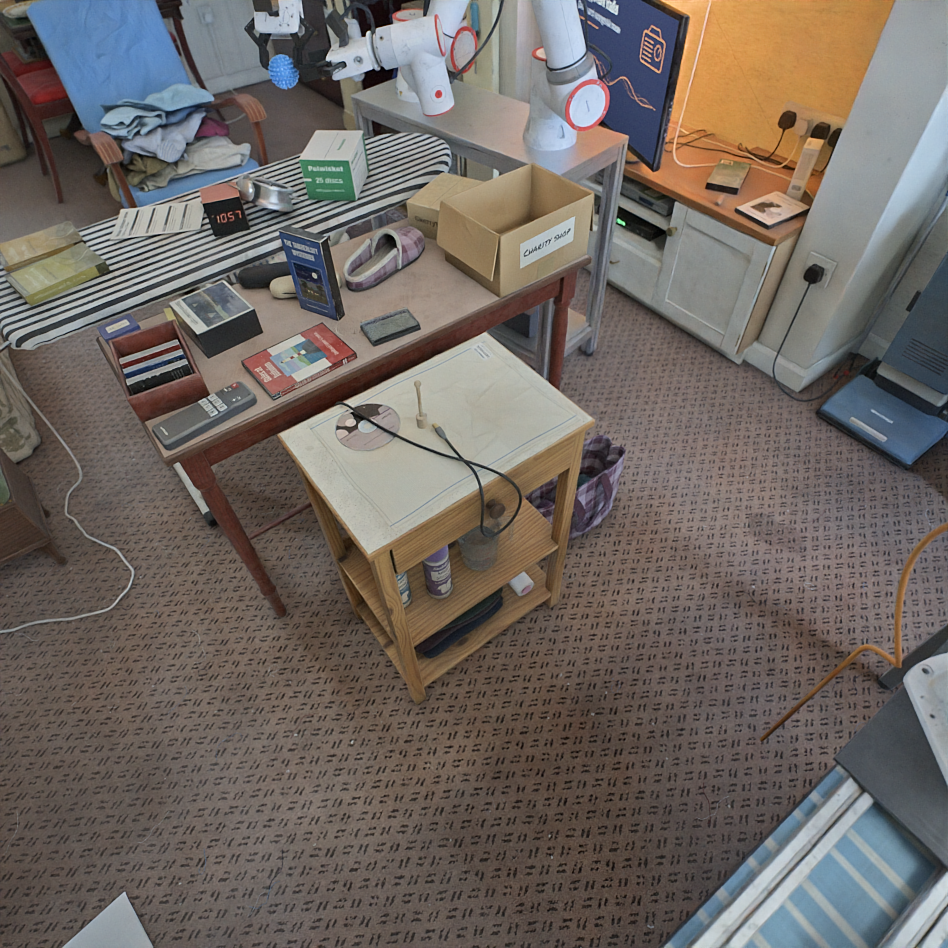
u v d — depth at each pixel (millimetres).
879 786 682
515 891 1267
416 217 1526
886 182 1646
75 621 1694
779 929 633
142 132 2457
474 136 1772
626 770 1406
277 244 1475
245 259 1447
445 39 1446
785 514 1840
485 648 1604
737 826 1327
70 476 2033
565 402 1162
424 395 1187
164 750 1469
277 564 1789
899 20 1462
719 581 1705
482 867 1295
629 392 2197
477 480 1038
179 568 1792
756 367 2258
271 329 1336
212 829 1358
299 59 1409
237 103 2493
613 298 2558
